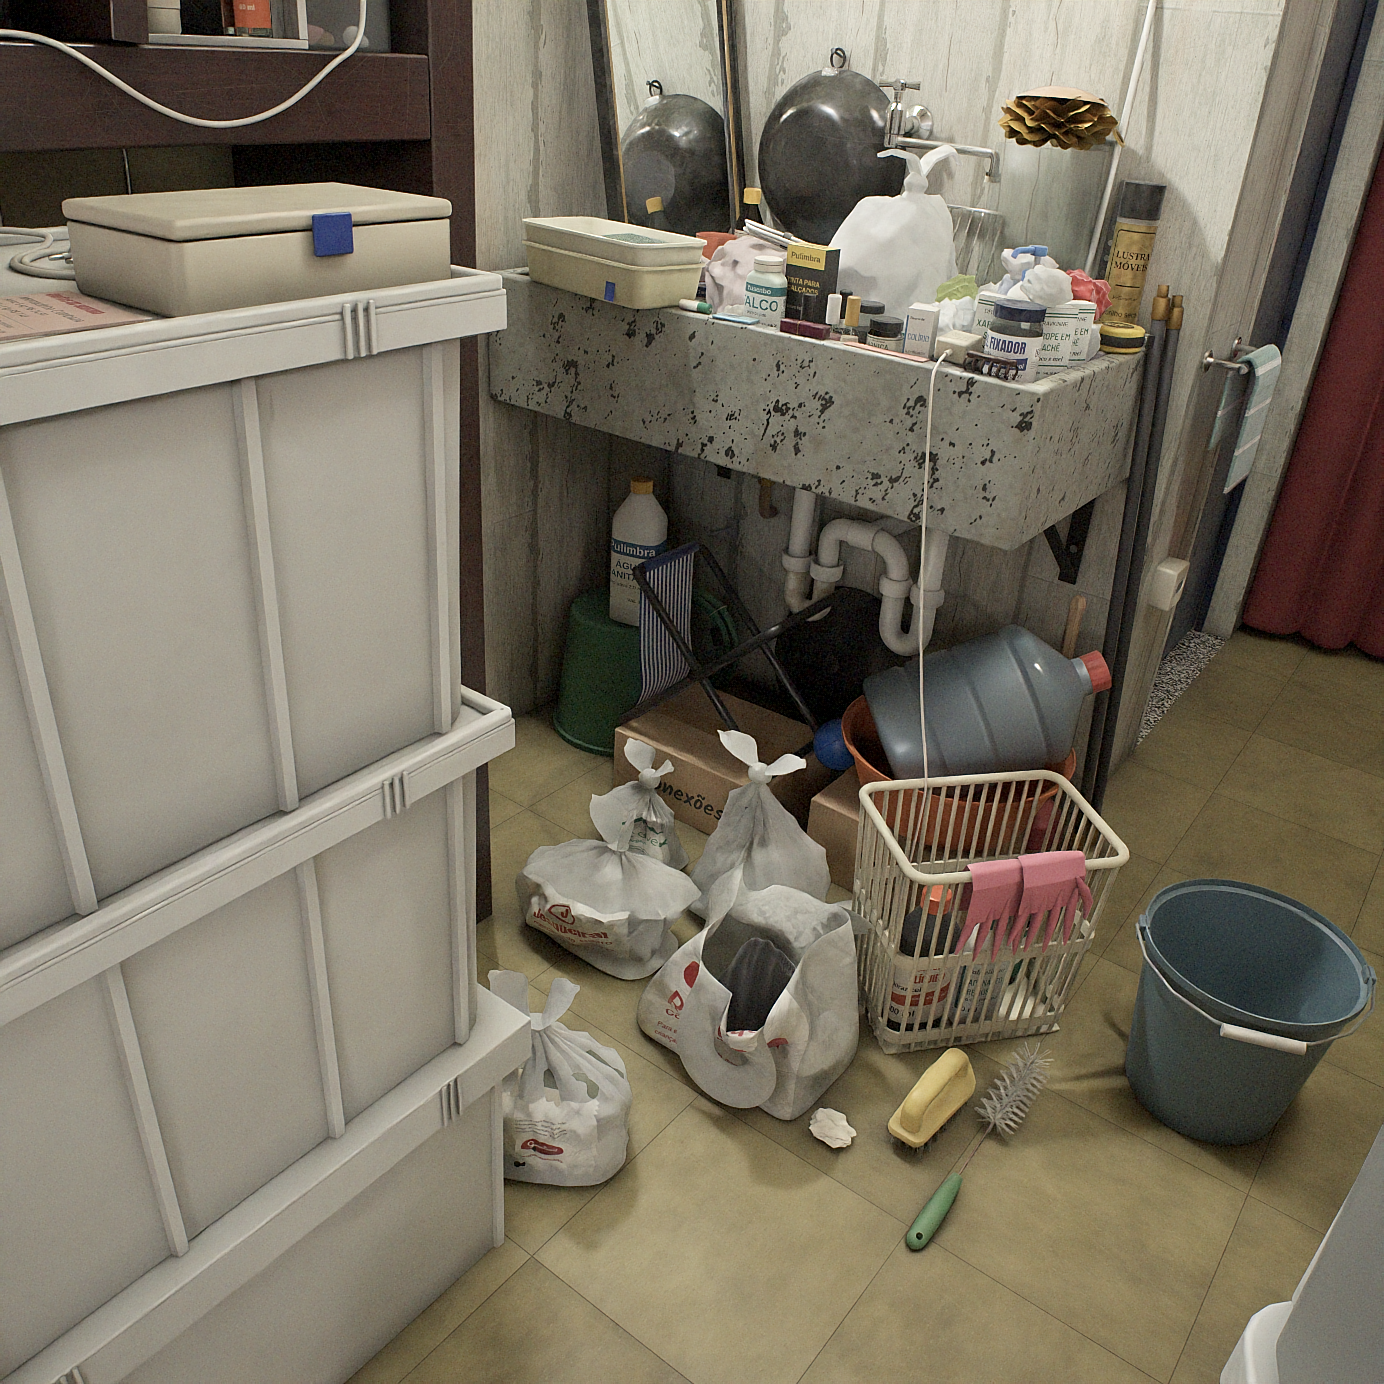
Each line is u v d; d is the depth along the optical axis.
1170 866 1.928
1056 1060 1.526
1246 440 1.735
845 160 1.796
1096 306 1.512
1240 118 1.509
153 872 0.720
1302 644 2.760
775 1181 1.333
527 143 1.758
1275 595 2.689
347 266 0.690
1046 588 1.928
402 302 0.697
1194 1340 1.182
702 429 1.625
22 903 0.650
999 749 1.872
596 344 1.688
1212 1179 1.367
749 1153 1.366
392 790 0.834
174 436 0.626
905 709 1.891
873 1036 1.547
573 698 2.120
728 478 2.248
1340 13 2.006
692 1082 1.457
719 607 2.231
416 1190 1.066
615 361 1.678
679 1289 1.205
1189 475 1.853
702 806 1.910
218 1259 0.848
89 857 0.676
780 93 1.901
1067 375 1.388
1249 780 2.188
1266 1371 0.513
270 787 0.774
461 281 0.730
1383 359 2.413
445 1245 1.146
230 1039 0.814
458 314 0.736
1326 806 2.123
